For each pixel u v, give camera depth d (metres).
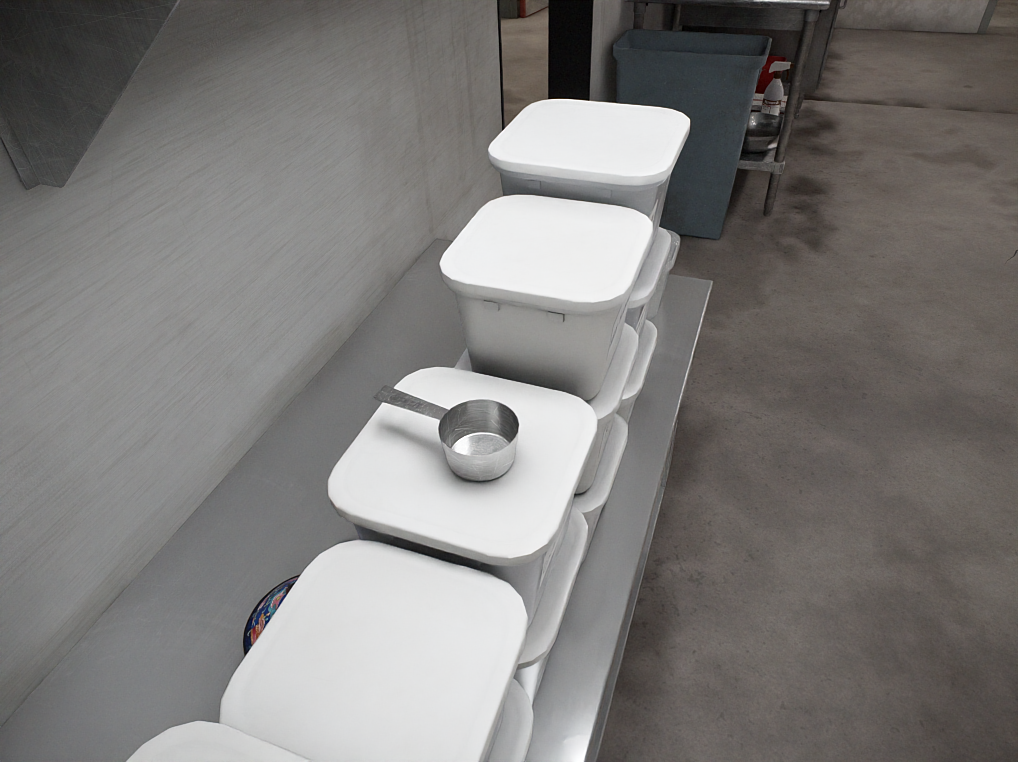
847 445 2.124
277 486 1.052
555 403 0.686
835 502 1.961
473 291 0.660
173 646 0.861
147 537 0.953
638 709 1.544
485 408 0.640
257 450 1.110
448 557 0.600
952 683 1.571
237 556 0.958
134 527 0.927
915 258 2.913
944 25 5.255
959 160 3.605
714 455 2.108
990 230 3.063
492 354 0.726
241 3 0.927
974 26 5.202
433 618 0.538
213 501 1.034
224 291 0.998
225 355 1.026
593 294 0.634
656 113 0.874
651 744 1.488
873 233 3.080
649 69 2.712
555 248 0.702
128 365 0.866
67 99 0.633
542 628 0.680
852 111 4.165
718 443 2.146
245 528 0.994
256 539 0.979
